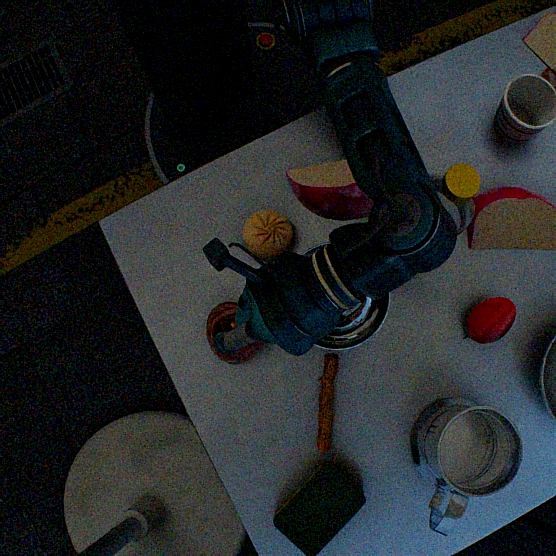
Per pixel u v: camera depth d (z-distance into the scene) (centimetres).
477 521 77.6
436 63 83.0
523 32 83.1
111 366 179.4
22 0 191.0
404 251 55.5
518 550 171.4
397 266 56.8
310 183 78.1
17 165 185.7
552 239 79.1
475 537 77.5
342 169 79.8
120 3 102.8
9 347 180.8
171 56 114.6
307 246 81.3
